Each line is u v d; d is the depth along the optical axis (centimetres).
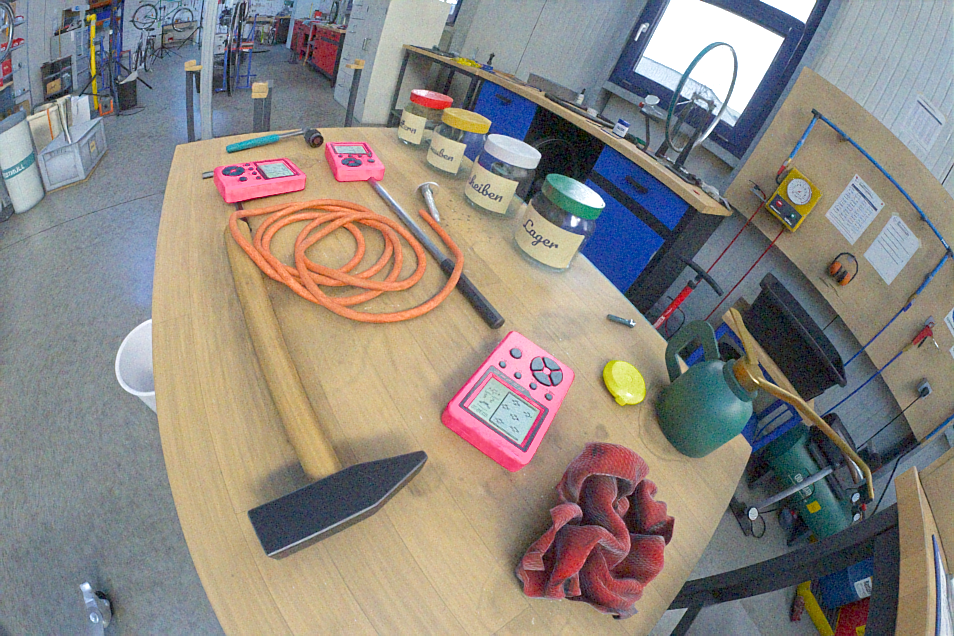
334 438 20.4
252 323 21.1
